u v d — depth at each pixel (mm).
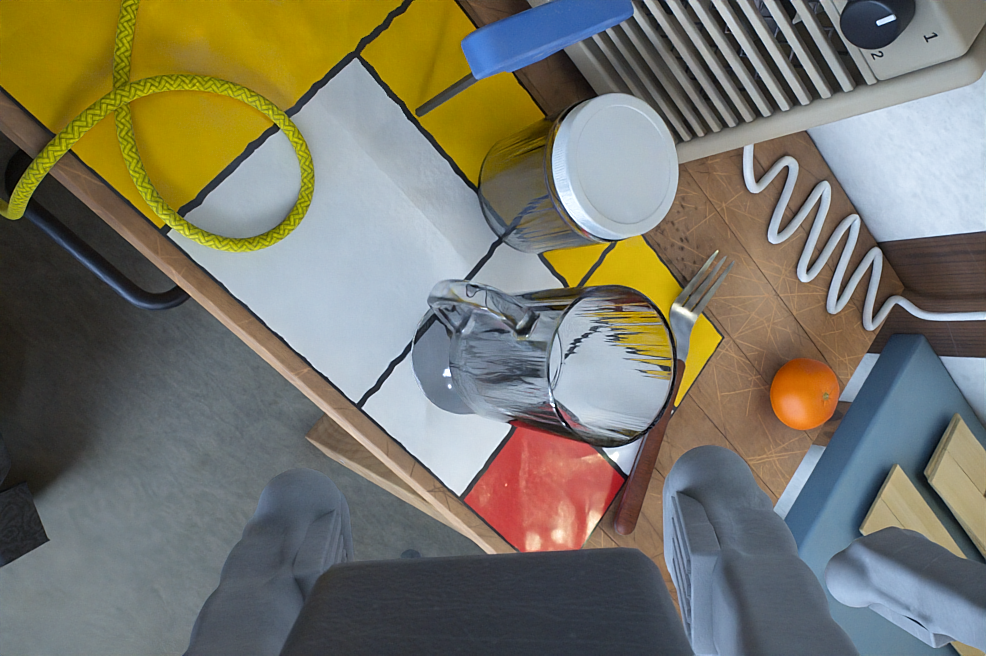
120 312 1103
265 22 372
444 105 421
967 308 608
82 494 1083
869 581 231
